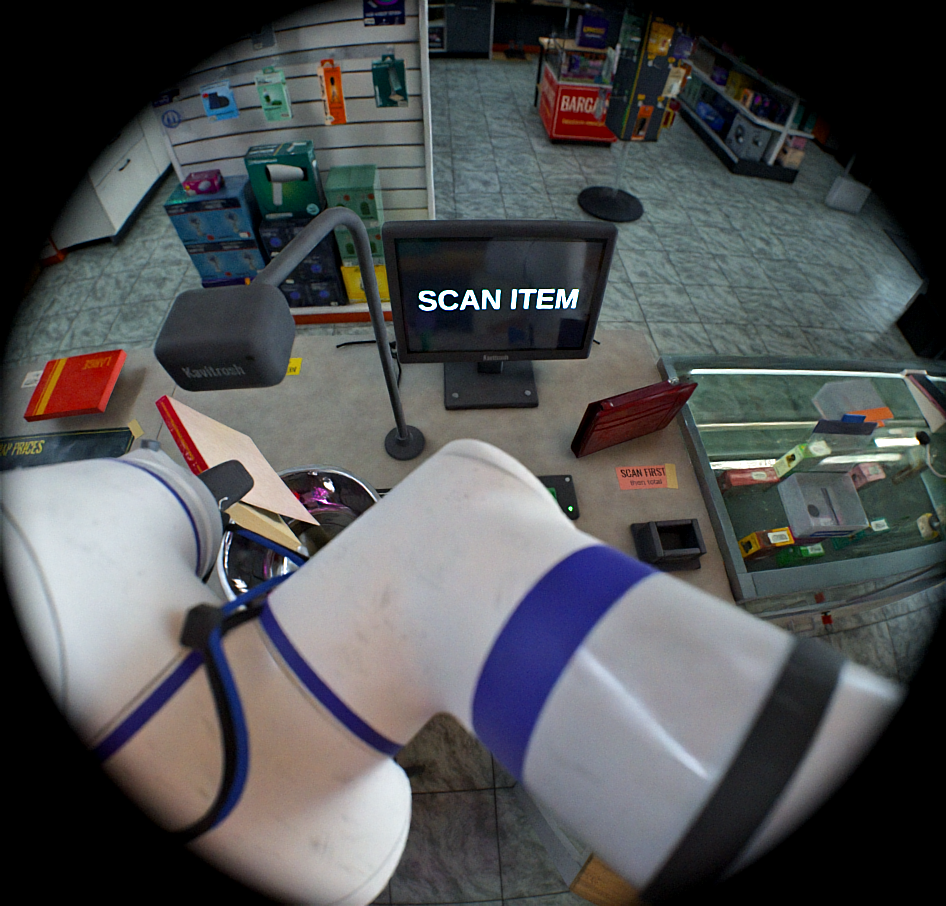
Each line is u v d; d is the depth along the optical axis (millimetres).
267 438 759
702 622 124
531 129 3480
